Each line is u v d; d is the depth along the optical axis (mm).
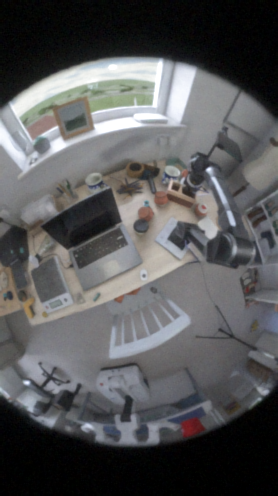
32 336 1087
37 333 1107
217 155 741
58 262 553
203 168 260
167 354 1137
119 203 620
